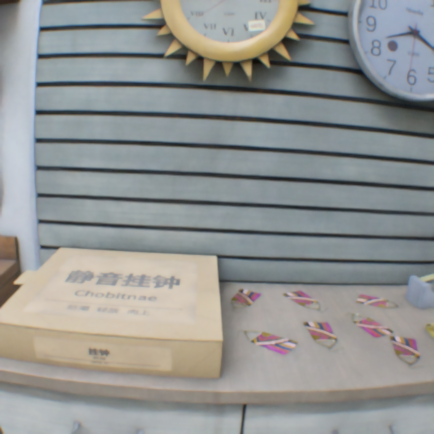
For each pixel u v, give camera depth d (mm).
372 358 609
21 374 513
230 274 896
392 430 565
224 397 528
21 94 840
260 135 824
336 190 857
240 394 527
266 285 885
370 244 890
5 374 513
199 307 624
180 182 842
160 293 663
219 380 547
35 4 790
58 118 800
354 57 789
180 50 777
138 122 809
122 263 781
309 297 828
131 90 793
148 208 854
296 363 596
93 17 752
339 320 736
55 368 536
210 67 755
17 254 920
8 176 885
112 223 859
